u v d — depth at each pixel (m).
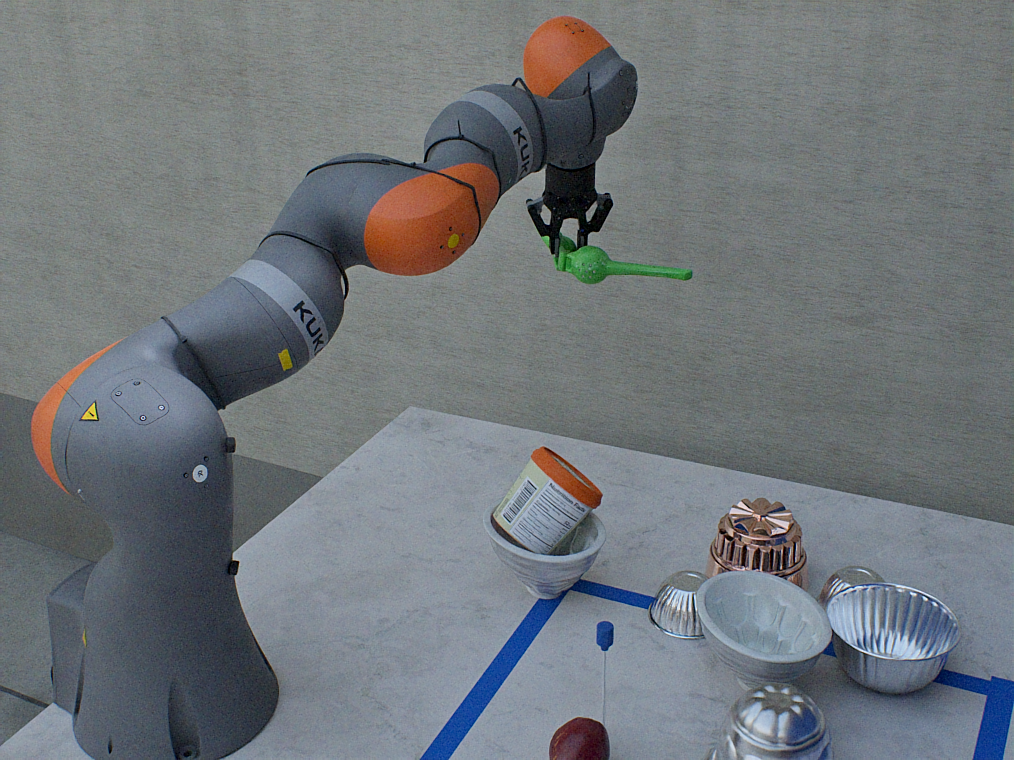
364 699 1.546
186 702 1.433
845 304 2.124
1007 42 1.856
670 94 2.128
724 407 2.306
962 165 1.951
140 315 2.934
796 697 1.361
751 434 2.301
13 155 2.930
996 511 2.138
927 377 2.106
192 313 1.424
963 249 1.999
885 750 1.450
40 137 2.866
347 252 1.563
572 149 1.741
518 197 2.342
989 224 1.966
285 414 2.836
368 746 1.470
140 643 1.400
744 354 2.247
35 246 3.013
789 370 2.218
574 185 1.883
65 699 1.530
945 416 2.117
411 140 2.404
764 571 1.692
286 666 1.607
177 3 2.541
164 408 1.317
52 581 3.299
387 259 1.530
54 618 1.503
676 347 2.306
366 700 1.544
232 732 1.460
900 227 2.032
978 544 1.838
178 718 1.439
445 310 2.518
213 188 2.682
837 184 2.053
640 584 1.760
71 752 1.469
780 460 2.294
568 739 1.385
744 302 2.209
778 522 1.707
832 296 2.130
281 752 1.463
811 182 2.072
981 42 1.872
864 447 2.207
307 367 2.750
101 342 3.032
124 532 1.330
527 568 1.658
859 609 1.613
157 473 1.298
